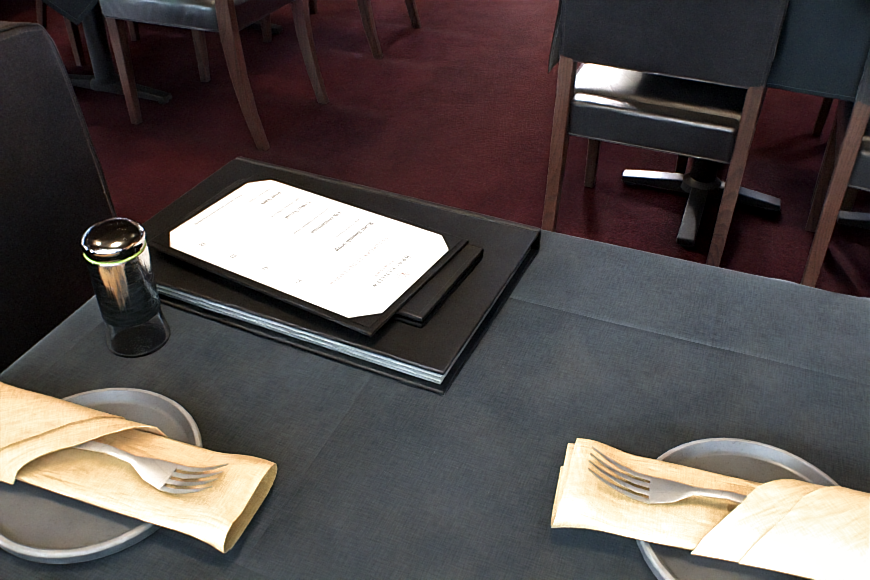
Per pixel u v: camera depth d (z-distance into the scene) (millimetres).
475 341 749
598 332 768
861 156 1703
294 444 654
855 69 1728
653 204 2433
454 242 805
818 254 1836
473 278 788
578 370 726
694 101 1864
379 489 618
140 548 573
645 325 776
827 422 674
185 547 574
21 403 627
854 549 523
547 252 875
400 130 2824
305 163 2629
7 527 571
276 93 3078
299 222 835
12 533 567
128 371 722
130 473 590
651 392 703
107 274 681
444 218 875
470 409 686
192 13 2496
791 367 729
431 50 3443
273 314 742
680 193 2486
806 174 2591
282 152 2691
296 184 933
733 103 1856
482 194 2474
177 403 665
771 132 2835
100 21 2917
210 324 775
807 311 795
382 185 2516
